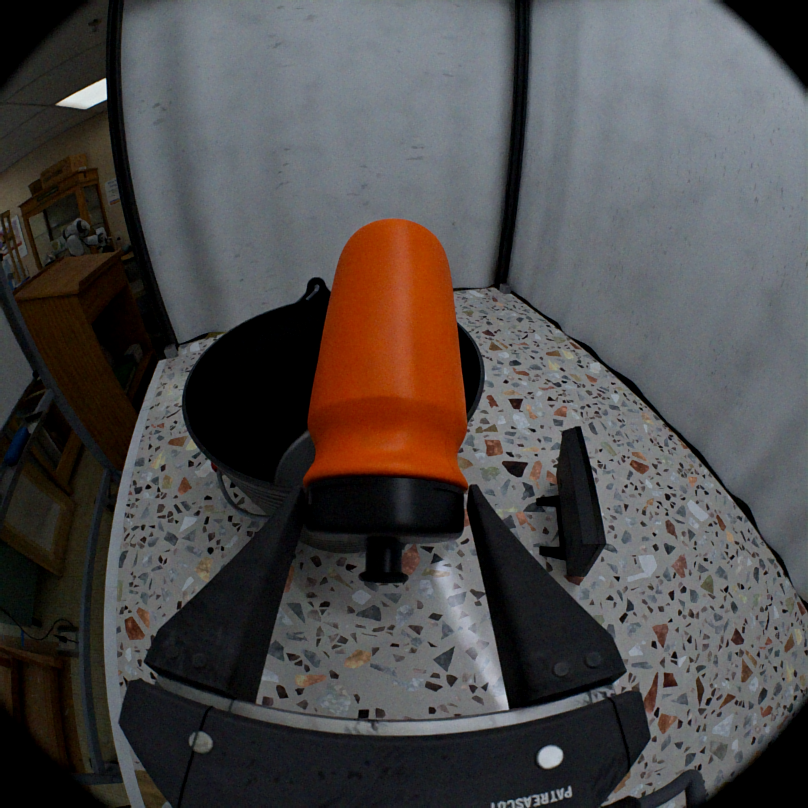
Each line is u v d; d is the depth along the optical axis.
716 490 0.435
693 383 0.501
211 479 0.483
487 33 0.503
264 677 0.268
